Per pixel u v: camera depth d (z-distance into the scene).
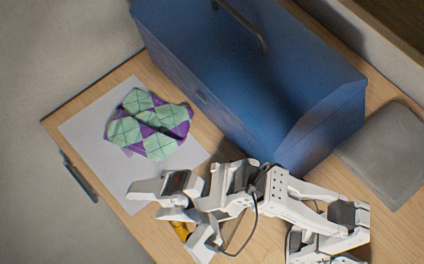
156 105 1.219
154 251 1.094
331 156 1.153
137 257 1.822
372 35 1.167
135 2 1.146
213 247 0.750
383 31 0.625
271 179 0.782
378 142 1.139
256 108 1.021
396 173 1.123
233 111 1.040
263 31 1.066
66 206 1.462
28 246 1.463
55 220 1.468
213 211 0.780
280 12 1.113
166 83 1.249
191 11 1.096
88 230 1.579
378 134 1.143
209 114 1.174
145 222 1.119
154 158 1.164
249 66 1.036
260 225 1.102
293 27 1.090
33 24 1.088
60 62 1.180
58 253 1.558
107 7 1.171
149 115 1.208
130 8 1.151
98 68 1.253
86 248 1.624
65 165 1.272
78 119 1.224
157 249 1.095
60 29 1.132
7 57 1.096
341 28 1.241
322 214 0.906
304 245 0.930
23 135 1.235
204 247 0.762
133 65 1.274
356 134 1.150
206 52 1.070
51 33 1.125
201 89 1.104
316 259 0.917
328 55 1.061
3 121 1.180
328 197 0.846
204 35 1.074
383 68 1.213
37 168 1.319
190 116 1.198
